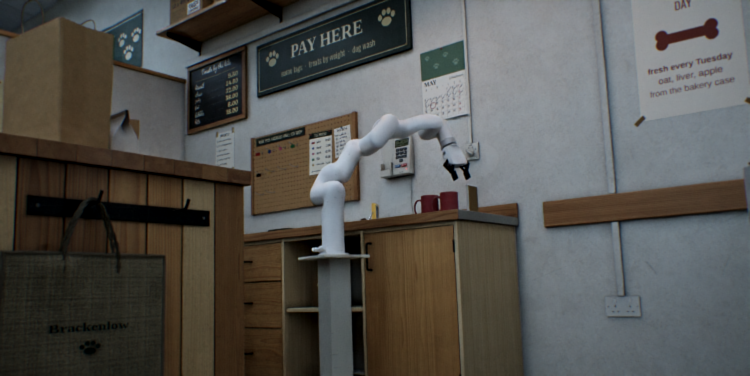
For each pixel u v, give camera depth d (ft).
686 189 8.602
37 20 22.414
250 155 14.491
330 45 13.094
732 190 8.255
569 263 9.602
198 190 5.488
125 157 4.934
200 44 16.089
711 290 8.370
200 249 5.435
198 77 15.953
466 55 11.031
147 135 15.360
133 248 4.959
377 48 12.286
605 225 9.314
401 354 9.195
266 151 14.048
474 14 11.053
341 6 13.052
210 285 5.473
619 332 9.056
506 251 9.842
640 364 8.841
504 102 10.534
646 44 9.170
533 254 9.977
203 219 5.478
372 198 12.125
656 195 8.837
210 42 15.840
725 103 8.458
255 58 14.684
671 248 8.722
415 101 11.688
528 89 10.282
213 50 15.732
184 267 5.293
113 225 4.853
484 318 9.092
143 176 5.097
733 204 8.234
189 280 5.316
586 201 9.449
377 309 9.541
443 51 11.379
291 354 10.796
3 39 13.032
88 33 5.272
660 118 8.959
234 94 14.983
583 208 9.468
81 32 5.215
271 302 11.004
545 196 9.937
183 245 5.311
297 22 13.764
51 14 21.740
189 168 5.379
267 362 10.934
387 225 9.496
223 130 15.198
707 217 8.476
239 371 5.608
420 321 9.039
